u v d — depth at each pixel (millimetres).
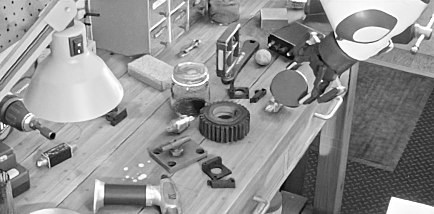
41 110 1060
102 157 1570
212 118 1605
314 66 1569
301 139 1879
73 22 1050
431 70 3609
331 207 2391
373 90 3453
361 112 3311
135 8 1816
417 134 3195
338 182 2337
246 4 2131
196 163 1555
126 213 1433
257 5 2127
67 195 1475
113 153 1581
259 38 1976
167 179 1463
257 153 1583
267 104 1701
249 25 2033
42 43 1036
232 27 1756
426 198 2867
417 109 3335
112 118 1659
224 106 1645
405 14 1380
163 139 1621
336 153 2284
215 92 1769
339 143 2262
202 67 1674
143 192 1426
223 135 1596
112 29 1879
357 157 3057
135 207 1447
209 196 1473
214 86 1790
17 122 1306
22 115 1305
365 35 1369
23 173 1461
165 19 1911
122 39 1880
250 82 1805
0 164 1443
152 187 1433
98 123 1667
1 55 1684
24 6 1668
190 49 1914
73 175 1522
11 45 1663
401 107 3344
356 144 3125
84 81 1055
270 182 1746
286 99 1632
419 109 3338
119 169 1539
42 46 1038
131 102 1734
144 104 1727
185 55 1890
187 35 1986
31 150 1588
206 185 1499
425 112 3326
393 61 3674
